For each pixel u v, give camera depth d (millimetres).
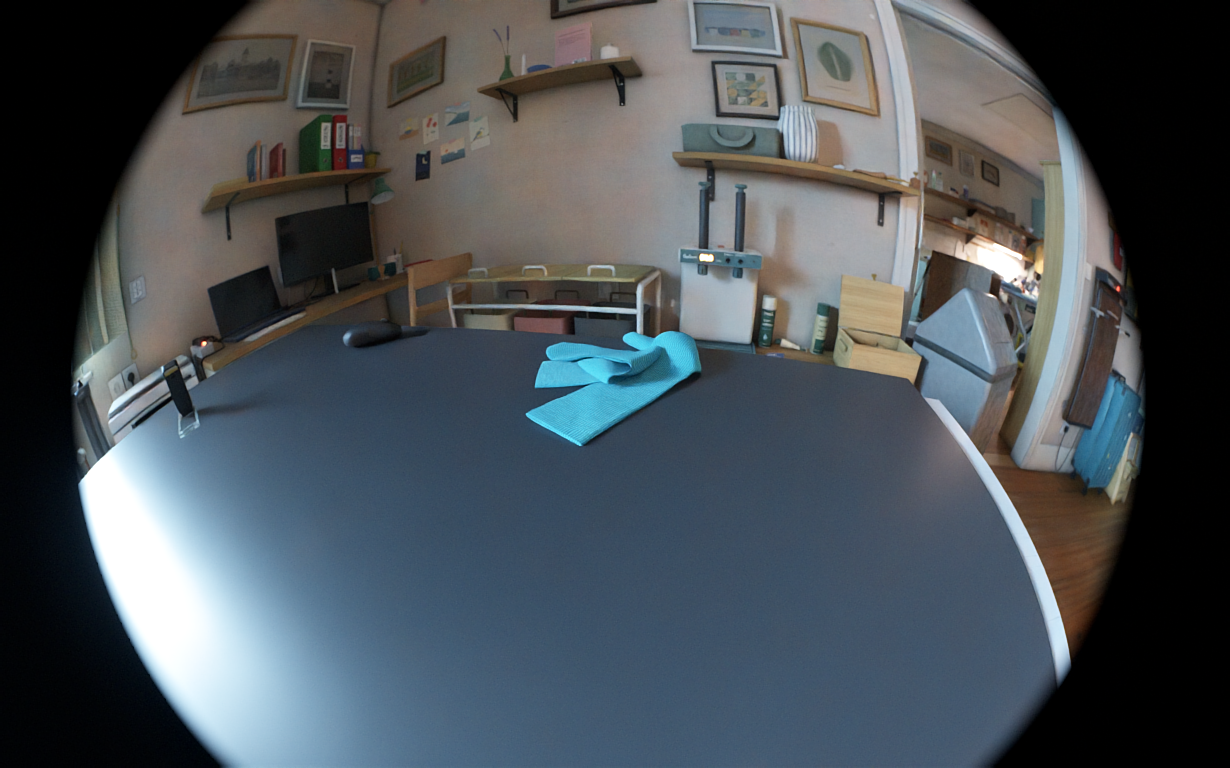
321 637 117
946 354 837
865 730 76
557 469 254
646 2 795
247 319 881
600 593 164
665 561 181
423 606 149
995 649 74
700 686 116
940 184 2310
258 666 84
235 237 844
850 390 351
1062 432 840
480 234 1486
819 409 317
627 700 113
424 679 113
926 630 109
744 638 135
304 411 332
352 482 231
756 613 146
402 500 219
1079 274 515
